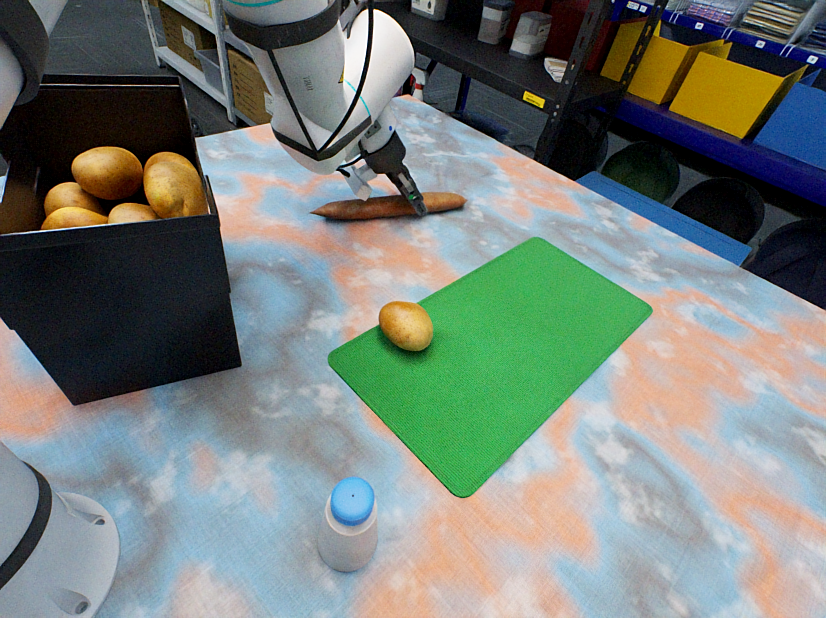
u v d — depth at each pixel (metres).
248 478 0.492
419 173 1.037
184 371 0.554
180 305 0.480
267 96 2.298
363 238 0.830
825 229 1.530
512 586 0.456
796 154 1.310
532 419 0.597
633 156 1.819
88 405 0.525
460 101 2.551
